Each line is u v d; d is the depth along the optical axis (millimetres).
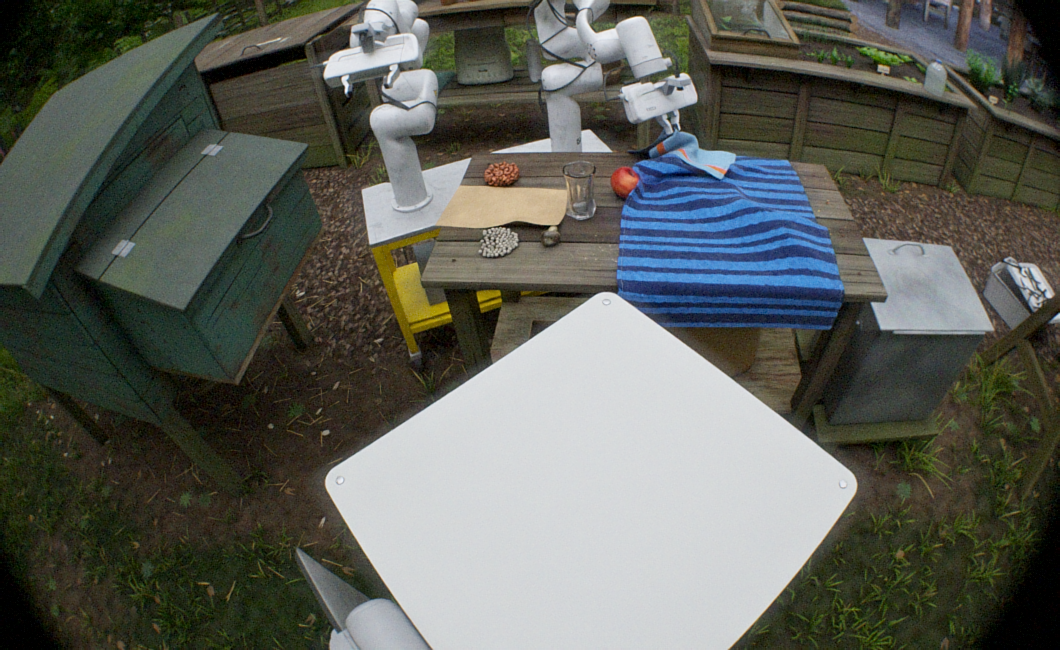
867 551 1114
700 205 1040
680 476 523
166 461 1579
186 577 1246
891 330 1001
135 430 1687
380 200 1554
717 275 914
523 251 1024
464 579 469
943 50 4389
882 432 1252
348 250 2328
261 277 1150
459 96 2624
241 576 1272
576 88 1395
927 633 864
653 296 922
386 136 1330
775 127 2322
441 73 2853
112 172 944
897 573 1006
